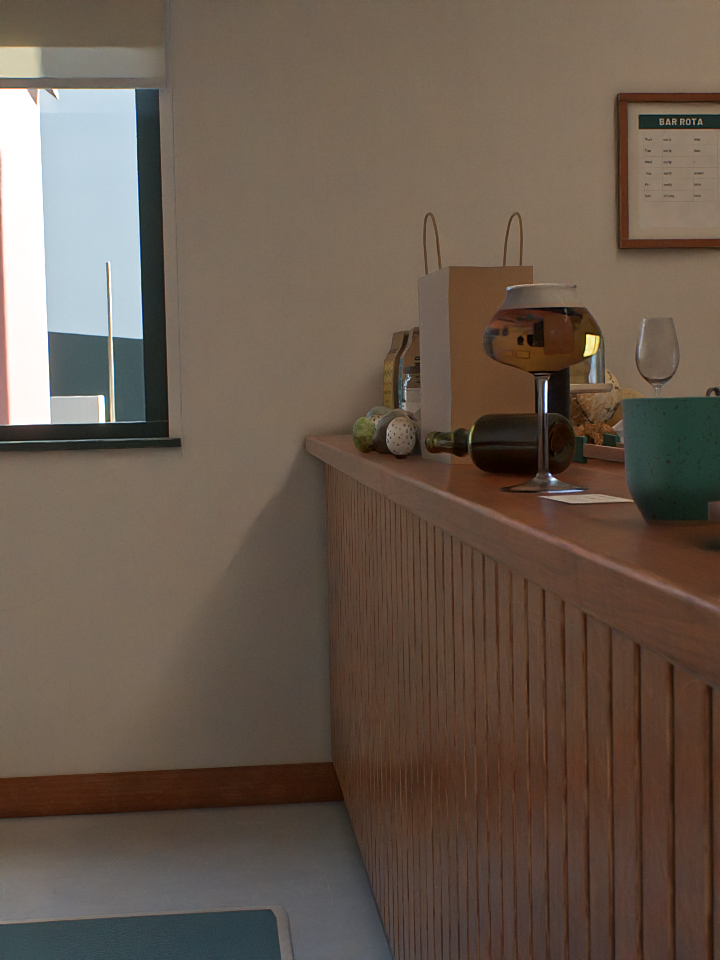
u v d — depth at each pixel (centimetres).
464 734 149.3
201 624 341.1
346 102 337.3
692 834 76.1
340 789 346.4
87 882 291.9
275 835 320.6
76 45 328.3
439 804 168.7
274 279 338.0
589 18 342.1
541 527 93.5
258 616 342.5
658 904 82.5
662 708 80.7
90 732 339.9
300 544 342.5
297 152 336.8
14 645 336.8
